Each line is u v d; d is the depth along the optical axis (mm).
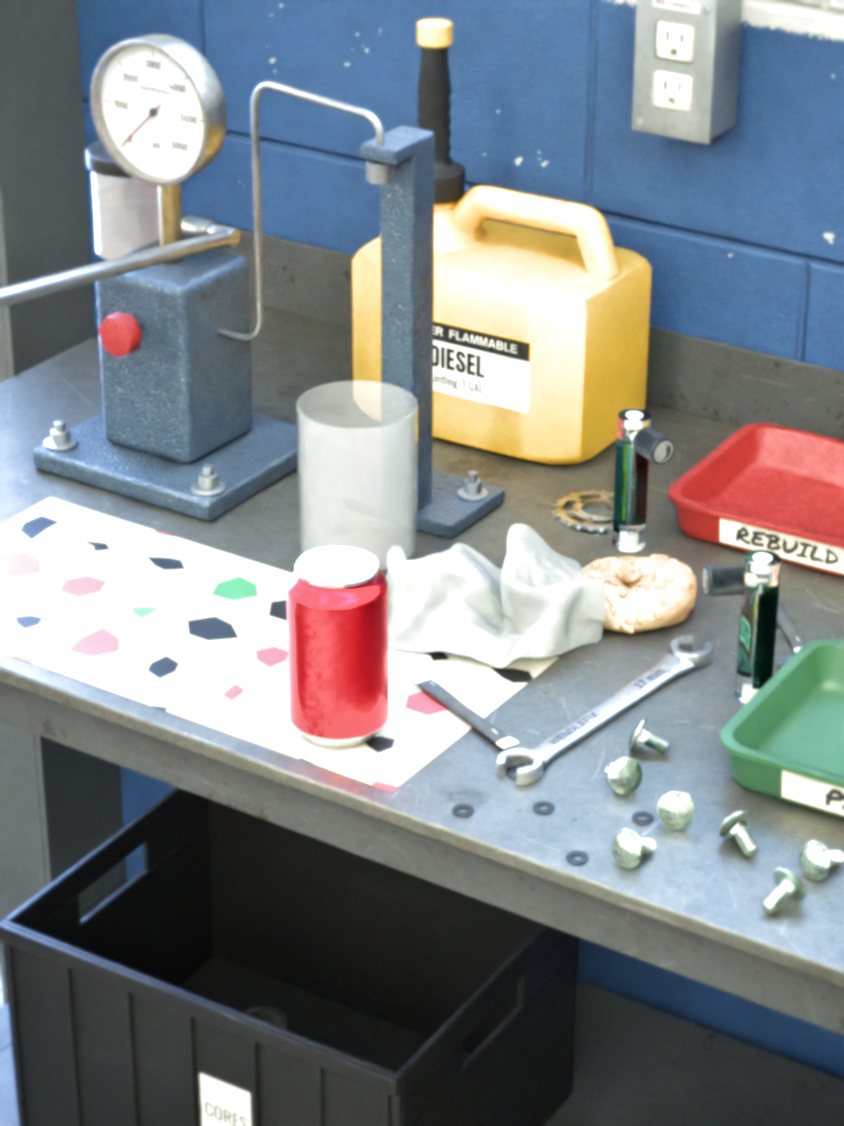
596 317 2052
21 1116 2296
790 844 1615
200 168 1972
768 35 2032
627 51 2108
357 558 1699
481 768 1695
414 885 2348
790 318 2119
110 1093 2223
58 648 1834
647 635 1855
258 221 1977
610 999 2480
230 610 1885
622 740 1726
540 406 2079
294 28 2286
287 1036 2072
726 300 2147
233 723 1743
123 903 2363
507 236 2148
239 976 2501
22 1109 2291
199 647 1836
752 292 2130
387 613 1691
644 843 1596
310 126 2318
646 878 1582
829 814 1642
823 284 2090
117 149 2011
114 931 2362
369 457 2122
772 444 2095
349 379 2265
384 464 1996
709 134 2039
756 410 2162
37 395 2232
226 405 2079
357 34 2251
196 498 2012
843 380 2105
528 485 2075
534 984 2214
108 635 1851
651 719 1751
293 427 2130
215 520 2018
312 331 2363
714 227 2126
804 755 1704
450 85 2092
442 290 2084
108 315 2042
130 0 2378
